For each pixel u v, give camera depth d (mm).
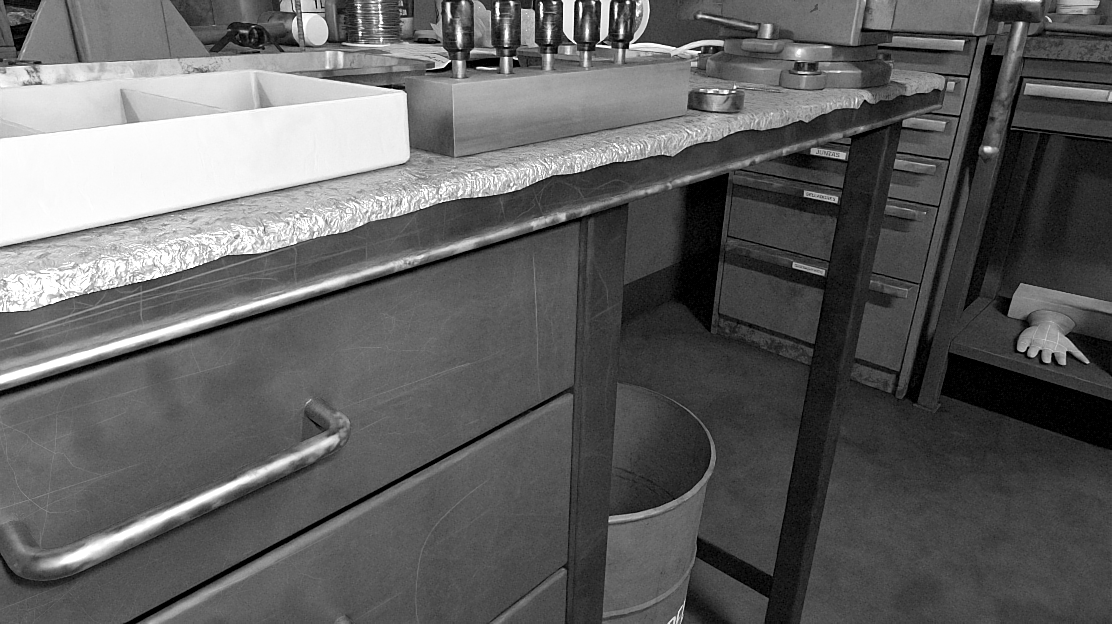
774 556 1411
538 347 456
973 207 1711
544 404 532
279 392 329
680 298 2575
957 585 1352
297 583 368
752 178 2038
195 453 308
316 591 379
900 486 1619
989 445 1774
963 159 1741
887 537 1467
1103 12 1809
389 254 316
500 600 505
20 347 224
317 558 373
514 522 491
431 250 330
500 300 419
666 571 872
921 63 1707
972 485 1628
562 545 544
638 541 823
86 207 242
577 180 393
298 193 295
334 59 658
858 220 855
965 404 1949
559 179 382
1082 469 1691
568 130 412
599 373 521
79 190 239
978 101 1694
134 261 239
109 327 241
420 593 441
